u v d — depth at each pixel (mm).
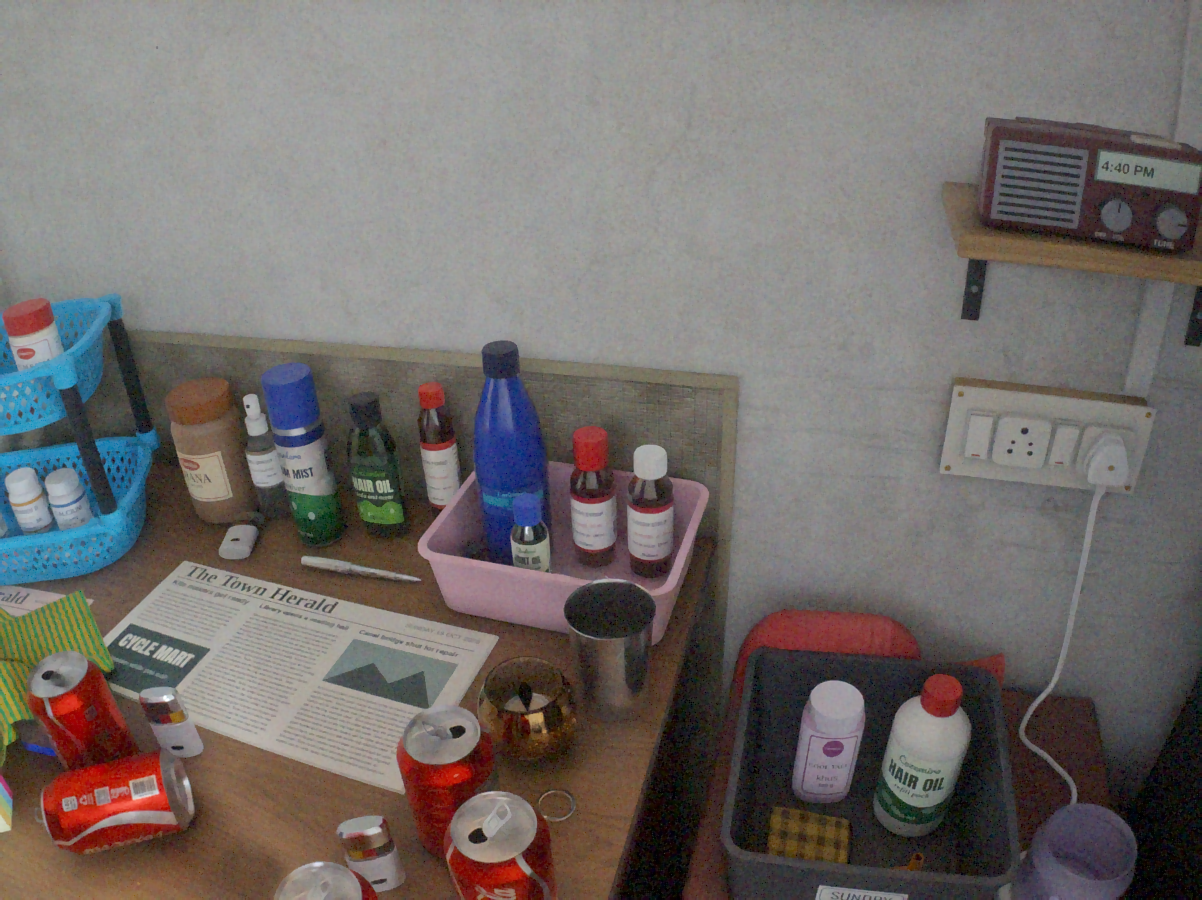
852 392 836
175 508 1024
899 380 816
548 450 957
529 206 829
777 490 913
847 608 964
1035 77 649
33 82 901
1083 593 872
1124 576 849
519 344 908
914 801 749
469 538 904
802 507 915
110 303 928
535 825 521
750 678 797
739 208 777
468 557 830
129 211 957
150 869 599
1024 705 911
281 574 911
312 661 794
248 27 806
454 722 595
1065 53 631
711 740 1117
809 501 909
